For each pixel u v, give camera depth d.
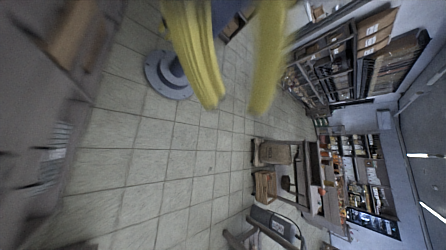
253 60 2.440
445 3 1.481
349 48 2.175
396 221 3.866
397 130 4.102
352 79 2.821
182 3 0.080
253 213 1.775
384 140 4.573
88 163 0.773
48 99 0.364
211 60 0.136
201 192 1.296
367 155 4.806
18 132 0.294
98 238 0.765
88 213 0.749
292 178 3.127
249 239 1.367
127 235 0.858
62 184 0.640
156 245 0.968
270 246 2.071
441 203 2.791
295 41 2.203
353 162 5.064
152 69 1.062
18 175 0.322
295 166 3.387
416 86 2.973
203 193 1.311
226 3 0.289
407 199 3.995
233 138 1.749
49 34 0.473
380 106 4.432
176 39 0.102
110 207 0.817
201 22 0.112
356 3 1.602
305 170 1.718
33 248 0.613
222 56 1.797
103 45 0.819
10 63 0.241
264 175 1.741
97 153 0.805
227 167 1.600
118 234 0.828
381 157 4.534
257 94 0.111
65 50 0.473
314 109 4.721
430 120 2.678
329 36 1.977
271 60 0.086
